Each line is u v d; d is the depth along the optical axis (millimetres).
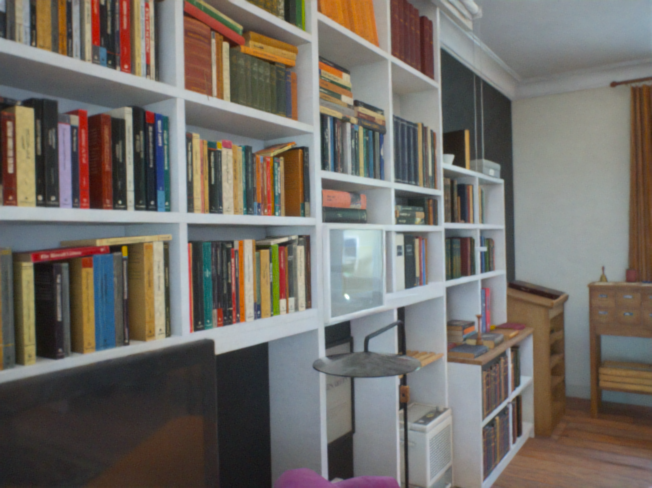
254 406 1924
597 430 3781
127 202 1255
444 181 2904
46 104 1096
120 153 1242
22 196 1054
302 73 1888
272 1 1713
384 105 2362
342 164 2049
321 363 1687
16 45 1035
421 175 2654
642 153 4238
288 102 1773
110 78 1206
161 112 1398
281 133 1859
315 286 1871
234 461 1834
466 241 3205
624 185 4365
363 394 2442
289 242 1815
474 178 3315
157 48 1335
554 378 4062
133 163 1279
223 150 1516
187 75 1418
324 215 1935
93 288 1182
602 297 3986
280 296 1722
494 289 3813
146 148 1308
